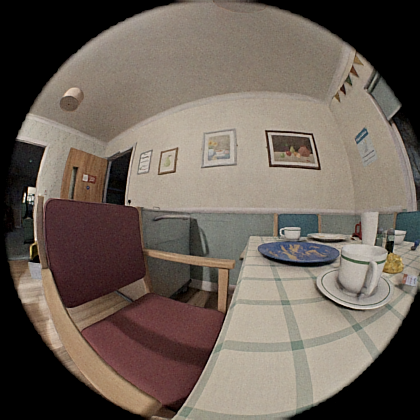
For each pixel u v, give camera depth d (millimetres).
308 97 1029
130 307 386
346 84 385
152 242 801
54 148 841
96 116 1177
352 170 922
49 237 152
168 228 983
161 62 681
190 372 157
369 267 69
